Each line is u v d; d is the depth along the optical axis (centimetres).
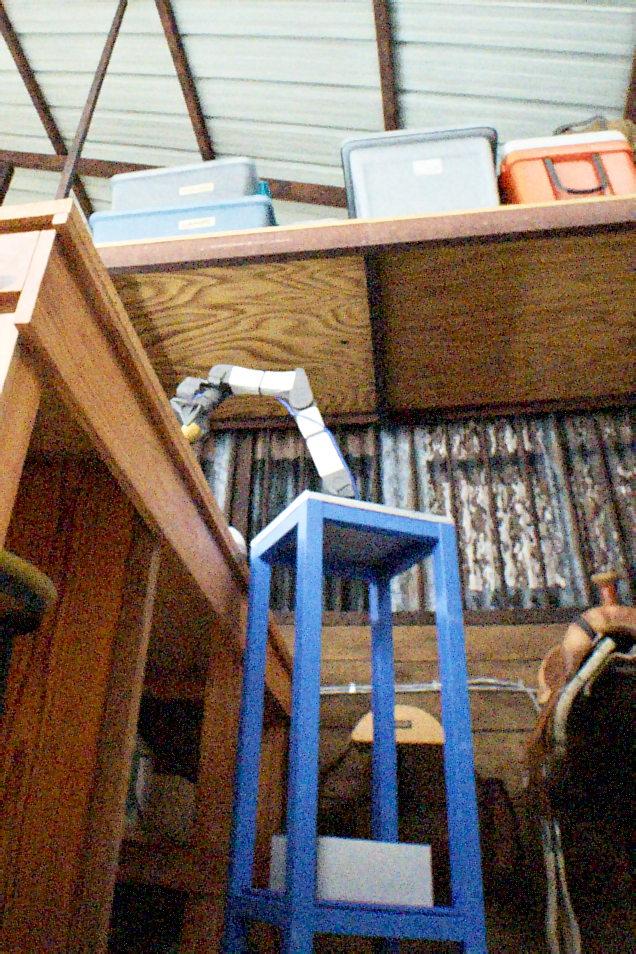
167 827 185.2
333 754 247.5
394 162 273.6
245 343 312.0
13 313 90.5
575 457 305.7
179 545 136.0
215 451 359.1
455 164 265.2
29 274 91.6
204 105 466.0
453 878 114.6
